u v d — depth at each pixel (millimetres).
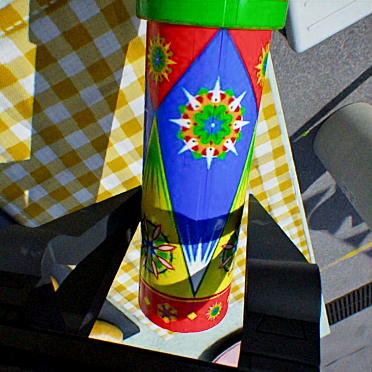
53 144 251
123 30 215
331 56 1251
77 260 144
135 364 101
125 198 174
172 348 526
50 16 199
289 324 106
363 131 1326
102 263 169
